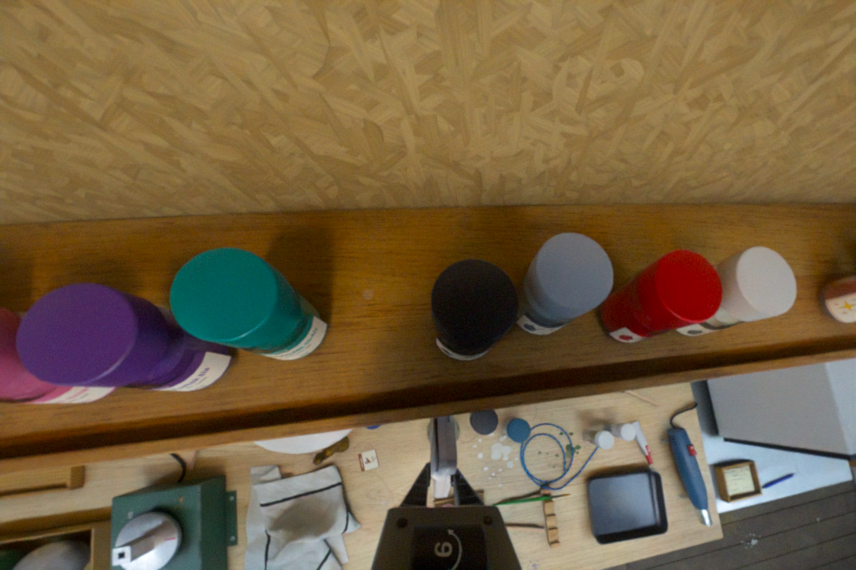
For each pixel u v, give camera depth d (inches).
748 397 25.14
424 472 9.19
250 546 19.96
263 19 3.27
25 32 3.05
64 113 3.91
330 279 6.40
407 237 6.80
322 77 3.96
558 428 24.38
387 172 5.80
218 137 4.61
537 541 22.76
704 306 5.14
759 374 24.06
